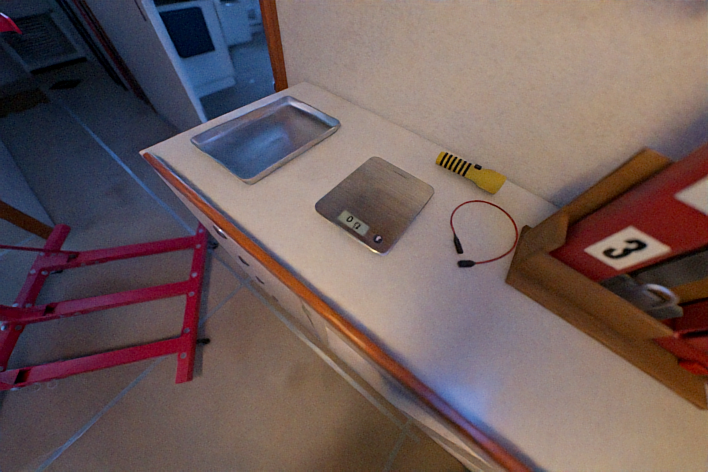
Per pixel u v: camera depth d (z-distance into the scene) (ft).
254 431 2.824
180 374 2.746
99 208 4.440
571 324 1.089
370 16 1.540
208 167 1.461
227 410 2.914
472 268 1.231
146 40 3.664
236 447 2.717
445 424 0.998
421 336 1.004
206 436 2.742
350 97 2.115
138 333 3.294
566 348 1.033
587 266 0.993
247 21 9.851
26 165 4.883
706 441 0.851
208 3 5.907
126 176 4.984
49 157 5.088
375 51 1.686
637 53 0.941
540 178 1.563
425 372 0.924
